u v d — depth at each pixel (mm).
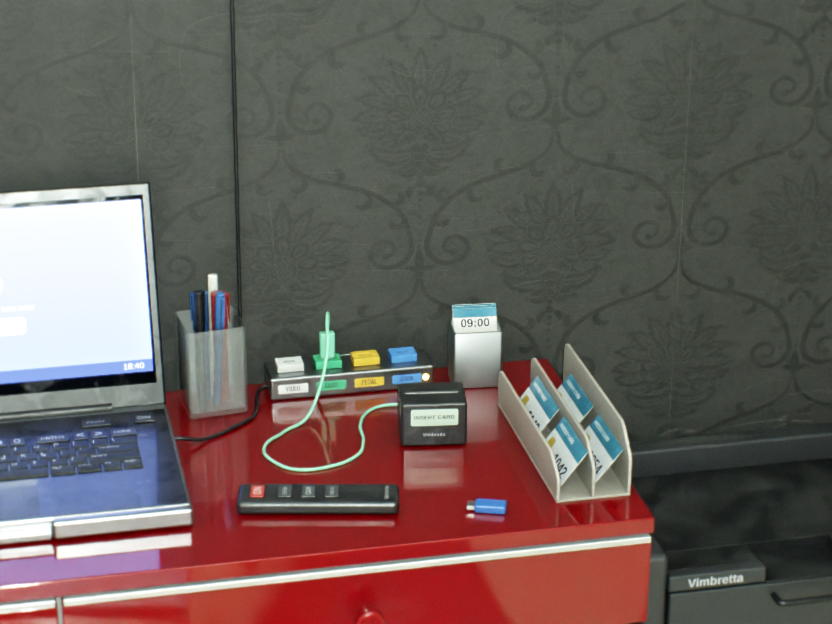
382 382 2353
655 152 2406
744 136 2423
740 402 2566
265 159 2302
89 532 2038
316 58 2270
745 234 2475
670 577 2271
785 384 2570
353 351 2419
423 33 2286
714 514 2415
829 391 2589
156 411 2255
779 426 2592
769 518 2407
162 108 2253
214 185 2301
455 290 2418
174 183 2290
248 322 2375
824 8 2382
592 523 2077
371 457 2207
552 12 2310
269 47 2253
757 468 2523
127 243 2249
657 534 2370
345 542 2038
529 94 2342
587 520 2083
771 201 2465
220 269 2342
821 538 2374
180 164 2283
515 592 2087
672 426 2557
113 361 2257
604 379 2510
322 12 2251
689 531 2377
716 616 2303
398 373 2353
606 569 2101
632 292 2471
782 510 2425
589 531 2078
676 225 2449
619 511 2101
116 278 2250
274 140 2296
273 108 2281
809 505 2437
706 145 2417
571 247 2430
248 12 2232
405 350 2375
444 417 2217
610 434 2163
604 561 2096
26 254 2227
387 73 2295
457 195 2371
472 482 2156
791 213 2478
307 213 2339
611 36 2337
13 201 2220
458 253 2400
